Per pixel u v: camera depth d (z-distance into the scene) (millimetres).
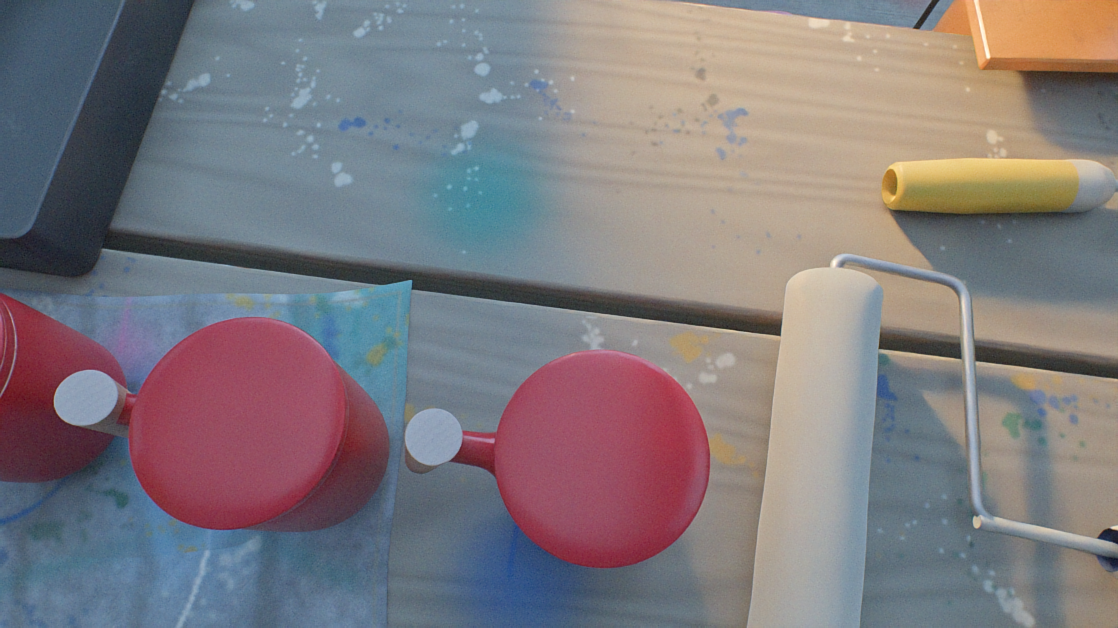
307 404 294
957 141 476
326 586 383
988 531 396
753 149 473
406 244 449
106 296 436
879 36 503
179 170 465
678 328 433
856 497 355
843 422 363
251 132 475
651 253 449
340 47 497
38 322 339
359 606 380
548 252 448
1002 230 455
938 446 411
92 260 437
